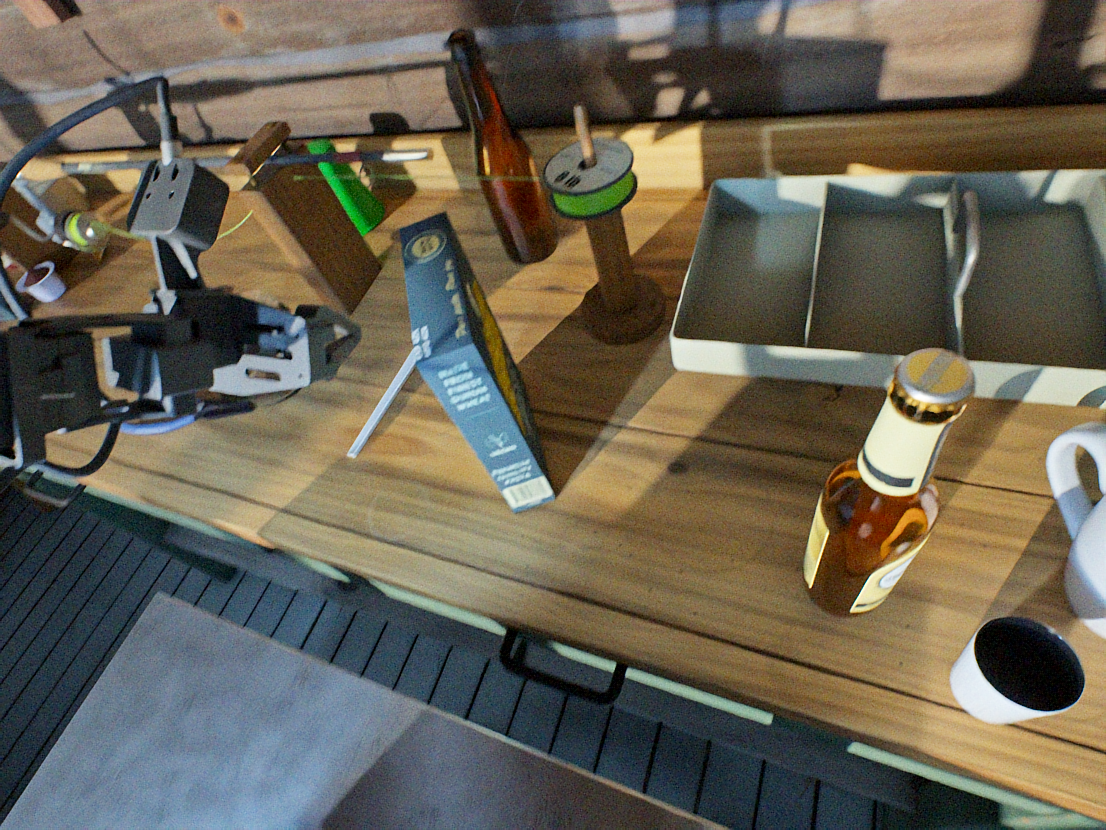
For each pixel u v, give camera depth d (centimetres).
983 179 43.7
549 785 34.5
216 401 64.5
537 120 69.5
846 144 56.0
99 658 147.9
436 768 36.5
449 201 77.2
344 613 137.3
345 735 39.1
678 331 44.3
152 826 39.0
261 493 56.8
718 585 41.0
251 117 85.1
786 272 47.2
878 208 48.1
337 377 63.4
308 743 39.4
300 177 58.0
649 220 64.7
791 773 98.7
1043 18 46.2
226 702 42.6
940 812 65.1
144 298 83.5
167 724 42.8
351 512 52.7
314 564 65.3
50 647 153.7
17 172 32.1
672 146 62.5
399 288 69.4
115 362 33.7
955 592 37.0
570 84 64.4
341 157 53.2
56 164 70.9
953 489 40.5
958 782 42.0
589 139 43.2
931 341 40.3
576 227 67.3
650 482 46.8
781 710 36.9
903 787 75.3
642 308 55.2
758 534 42.2
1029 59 48.4
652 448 48.5
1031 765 31.4
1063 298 39.6
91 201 108.8
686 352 42.7
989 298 41.0
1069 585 33.6
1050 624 34.7
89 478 64.6
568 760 108.4
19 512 187.4
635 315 54.9
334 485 55.0
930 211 46.8
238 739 40.8
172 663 45.6
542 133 67.3
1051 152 50.4
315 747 39.2
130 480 62.7
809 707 35.5
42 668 150.6
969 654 30.5
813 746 80.3
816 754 79.7
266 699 42.0
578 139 65.7
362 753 38.2
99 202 107.5
